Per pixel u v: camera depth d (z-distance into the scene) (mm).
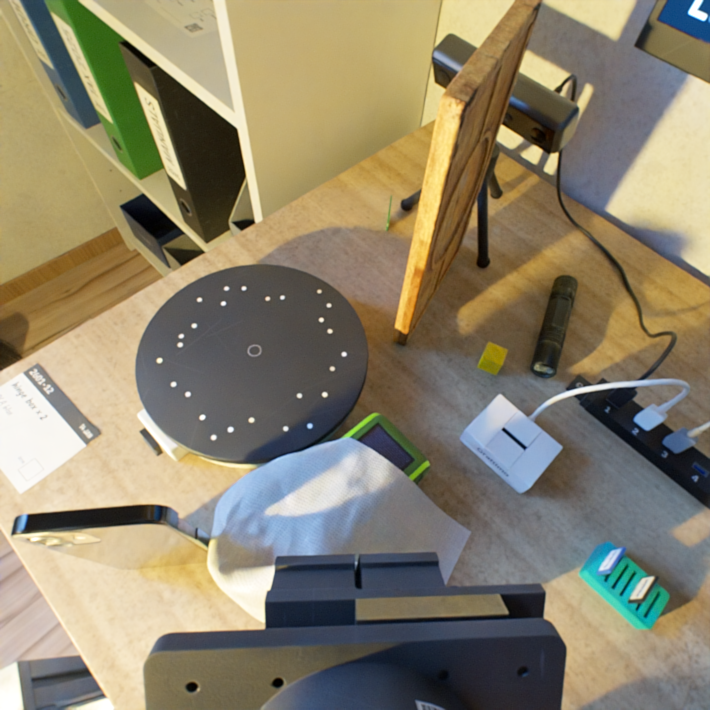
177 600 347
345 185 579
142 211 1326
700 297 534
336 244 531
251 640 112
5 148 1086
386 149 619
